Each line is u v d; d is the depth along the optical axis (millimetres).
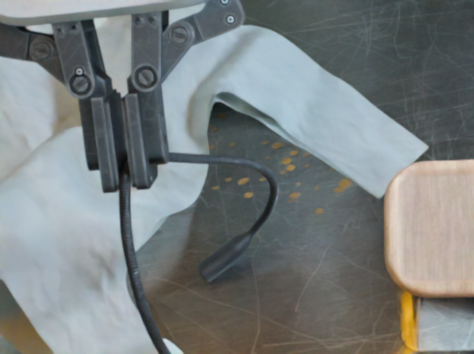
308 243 566
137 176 385
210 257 558
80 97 382
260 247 570
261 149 605
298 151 599
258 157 602
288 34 647
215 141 614
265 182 592
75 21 375
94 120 381
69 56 378
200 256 574
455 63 612
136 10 370
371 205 571
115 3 366
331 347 531
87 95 381
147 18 374
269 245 570
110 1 366
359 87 615
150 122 388
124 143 408
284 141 605
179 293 565
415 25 632
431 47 621
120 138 399
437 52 618
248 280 561
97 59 400
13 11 369
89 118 389
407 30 631
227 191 594
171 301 563
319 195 581
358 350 528
